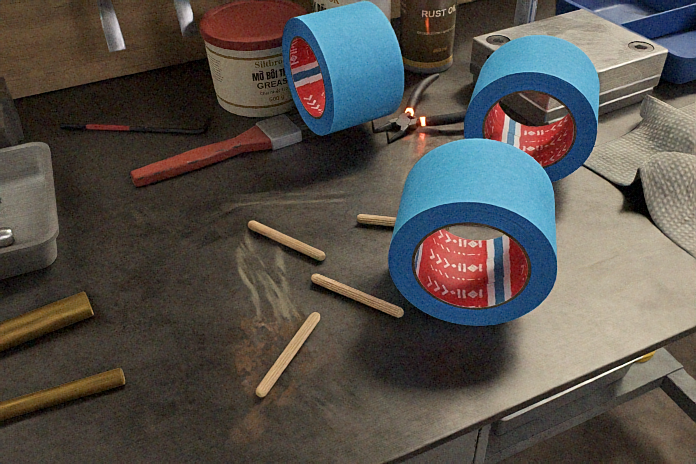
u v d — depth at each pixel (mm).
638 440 1318
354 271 543
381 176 643
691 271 534
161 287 534
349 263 550
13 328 480
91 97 775
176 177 649
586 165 647
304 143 690
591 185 624
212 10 729
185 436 430
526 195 441
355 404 445
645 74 715
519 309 474
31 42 743
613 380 1217
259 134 681
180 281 539
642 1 938
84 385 449
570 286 525
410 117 725
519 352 476
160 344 489
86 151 688
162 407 447
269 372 456
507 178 445
